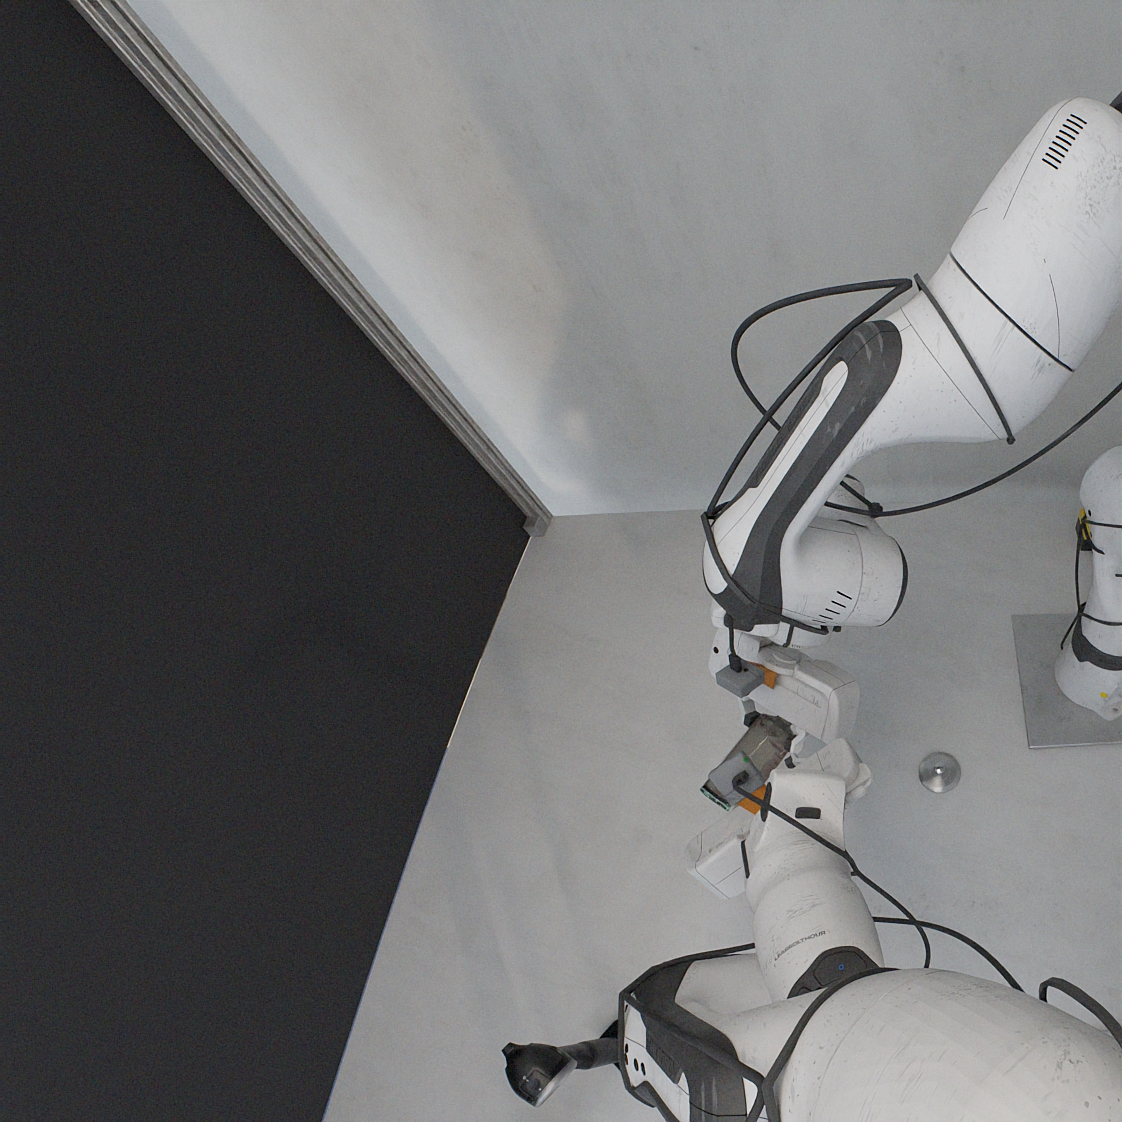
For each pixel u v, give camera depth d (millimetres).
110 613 404
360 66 500
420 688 712
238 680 497
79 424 384
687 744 798
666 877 710
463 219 634
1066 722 867
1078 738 856
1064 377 330
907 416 319
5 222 341
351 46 487
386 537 664
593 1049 539
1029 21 544
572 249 686
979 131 630
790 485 338
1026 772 833
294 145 543
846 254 742
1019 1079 136
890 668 891
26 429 356
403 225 628
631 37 518
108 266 398
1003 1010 170
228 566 490
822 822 432
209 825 467
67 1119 358
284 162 553
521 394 856
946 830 781
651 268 722
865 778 496
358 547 626
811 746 817
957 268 284
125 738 411
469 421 773
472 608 809
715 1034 236
